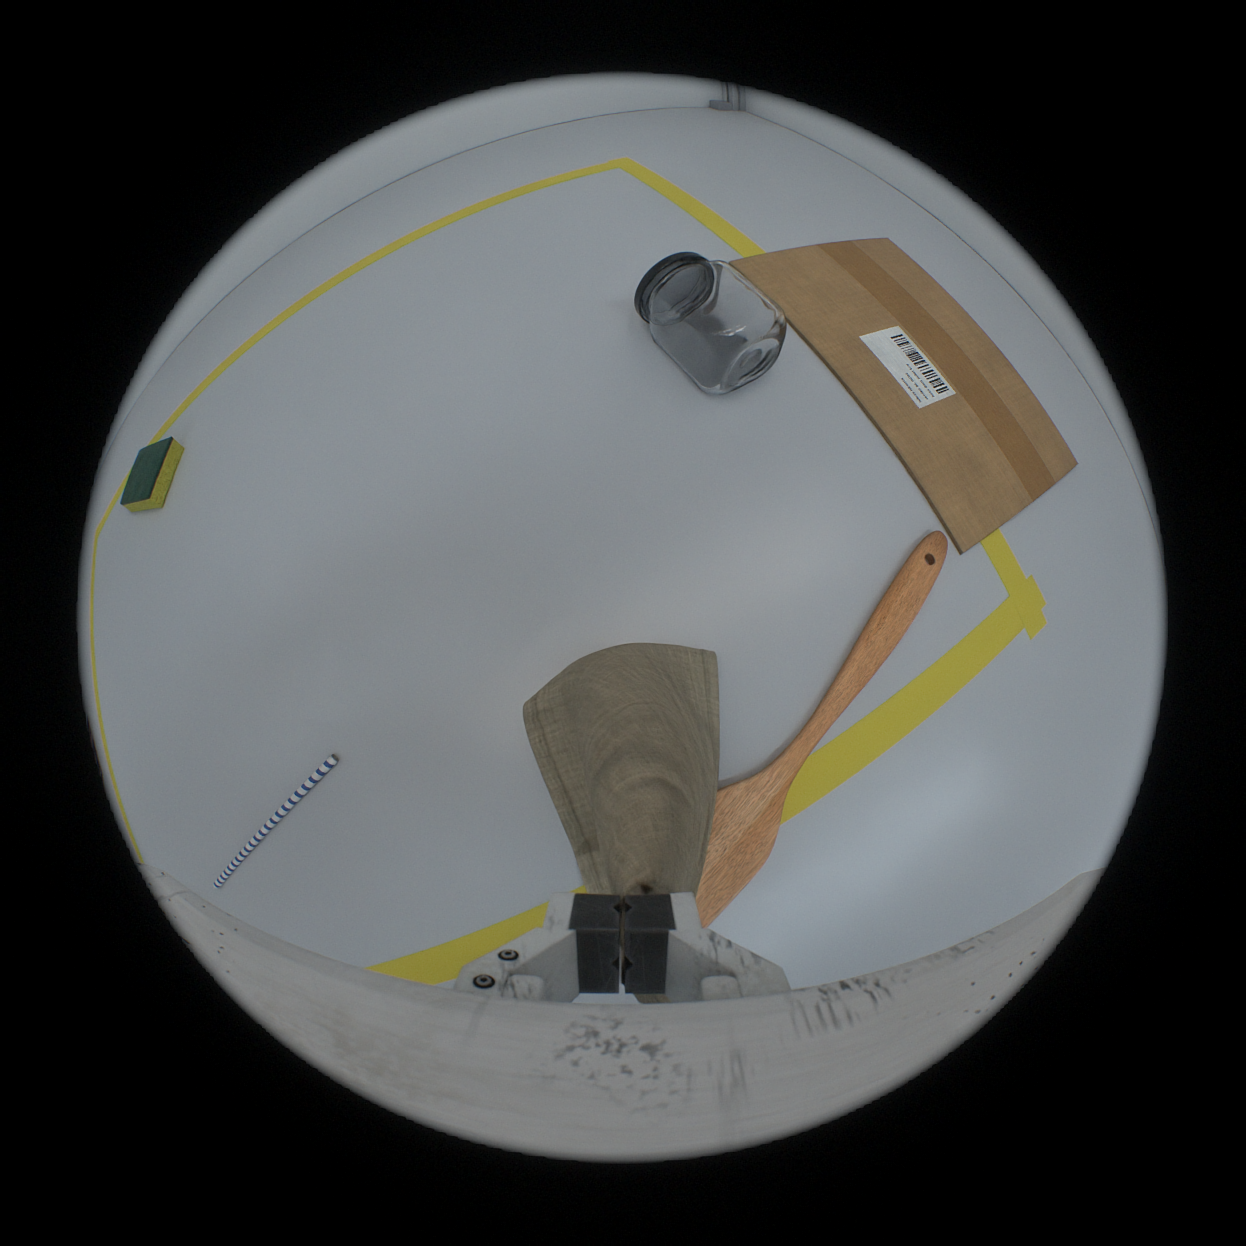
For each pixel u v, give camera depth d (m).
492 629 0.299
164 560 0.332
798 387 0.325
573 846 0.268
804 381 0.326
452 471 0.324
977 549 0.292
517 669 0.293
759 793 0.262
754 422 0.320
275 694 0.298
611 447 0.320
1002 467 0.300
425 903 0.264
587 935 0.084
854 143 0.375
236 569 0.321
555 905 0.092
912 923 0.242
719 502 0.308
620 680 0.219
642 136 0.436
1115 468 0.301
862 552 0.296
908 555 0.294
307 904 0.264
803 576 0.295
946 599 0.287
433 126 0.367
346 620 0.306
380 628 0.303
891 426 0.310
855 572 0.294
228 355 0.388
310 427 0.345
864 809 0.263
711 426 0.320
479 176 0.426
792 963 0.244
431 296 0.368
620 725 0.181
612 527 0.308
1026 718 0.265
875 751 0.270
